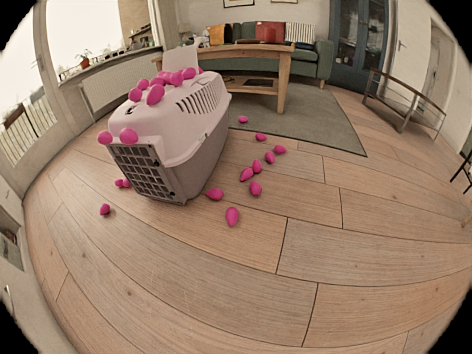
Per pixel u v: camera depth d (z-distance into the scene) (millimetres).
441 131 1010
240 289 317
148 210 488
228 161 638
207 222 453
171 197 491
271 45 612
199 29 1895
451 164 512
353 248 346
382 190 471
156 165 340
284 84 770
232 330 245
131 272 337
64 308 180
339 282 290
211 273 348
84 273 303
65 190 577
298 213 453
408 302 154
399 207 400
